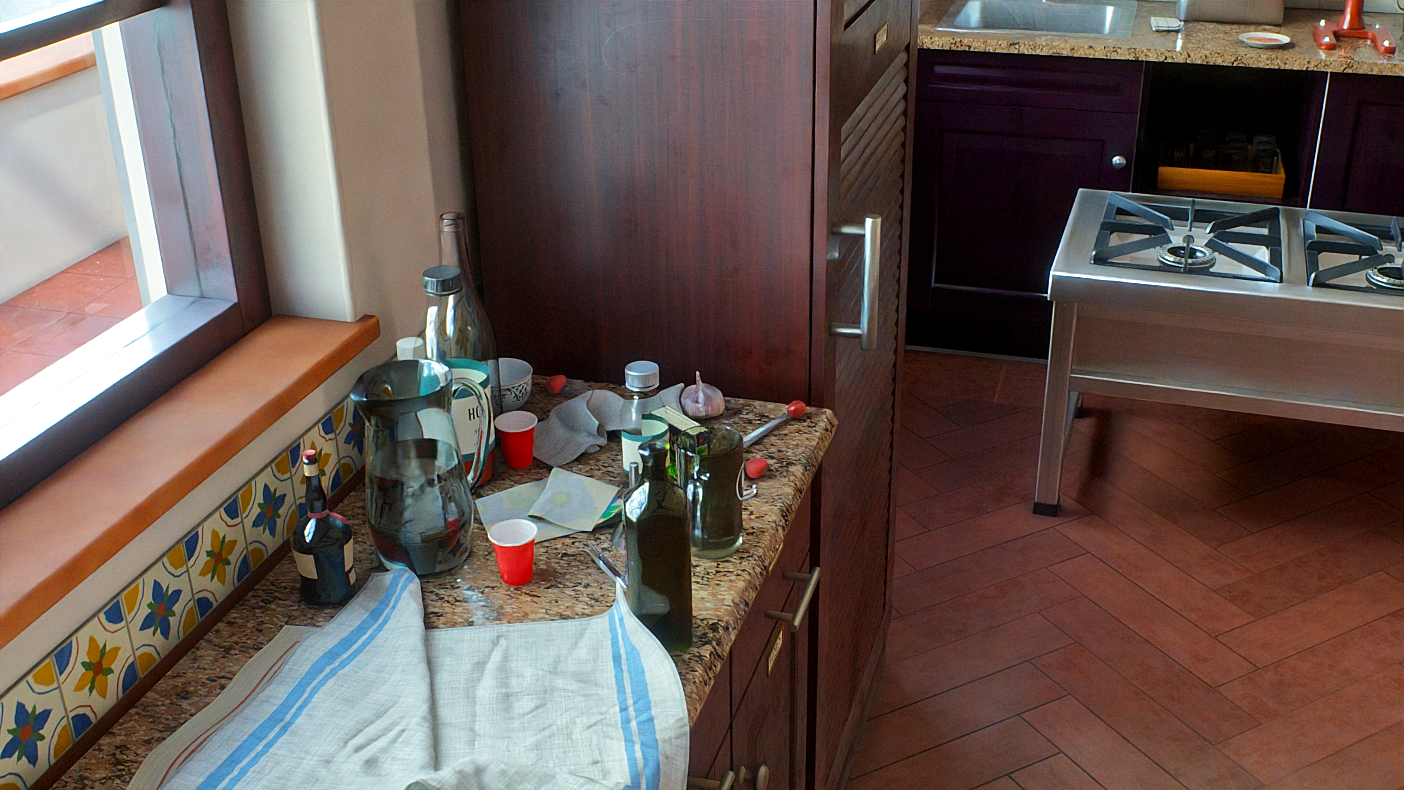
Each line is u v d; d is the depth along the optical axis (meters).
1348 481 3.557
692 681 1.422
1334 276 3.113
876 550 2.634
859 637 2.545
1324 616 3.054
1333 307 3.017
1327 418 3.131
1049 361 3.281
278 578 1.594
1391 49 3.574
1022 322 4.159
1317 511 3.434
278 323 1.768
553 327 2.048
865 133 2.097
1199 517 3.420
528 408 1.954
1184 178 3.865
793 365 1.965
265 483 1.611
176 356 1.619
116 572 1.386
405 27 1.801
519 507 1.709
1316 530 3.358
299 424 1.672
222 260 1.704
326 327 1.754
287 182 1.710
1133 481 3.577
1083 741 2.715
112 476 1.433
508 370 1.973
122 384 1.535
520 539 1.591
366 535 1.672
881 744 2.720
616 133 1.897
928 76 3.876
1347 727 2.731
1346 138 3.635
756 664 1.764
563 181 1.948
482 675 1.431
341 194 1.699
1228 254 3.231
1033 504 3.444
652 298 1.984
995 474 3.621
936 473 3.631
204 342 1.666
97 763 1.323
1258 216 3.433
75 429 1.472
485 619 1.519
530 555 1.565
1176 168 3.861
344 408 1.758
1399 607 3.076
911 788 2.610
